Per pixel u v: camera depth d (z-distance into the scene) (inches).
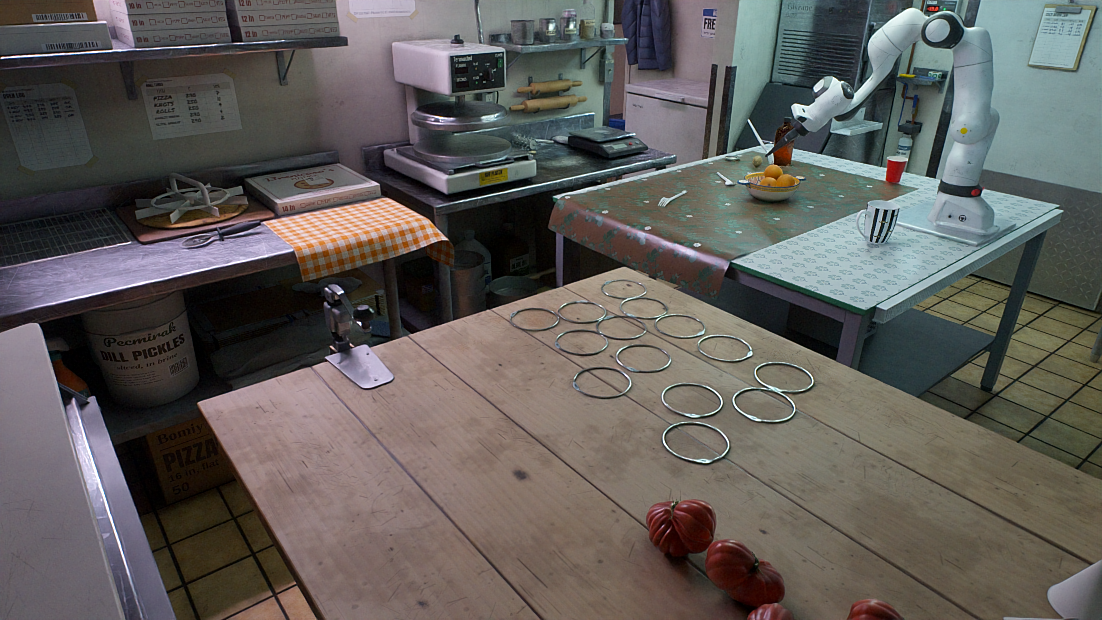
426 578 40.25
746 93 169.74
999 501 46.16
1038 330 140.63
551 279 140.33
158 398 85.12
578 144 129.78
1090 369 127.19
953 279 84.81
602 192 111.45
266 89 103.62
